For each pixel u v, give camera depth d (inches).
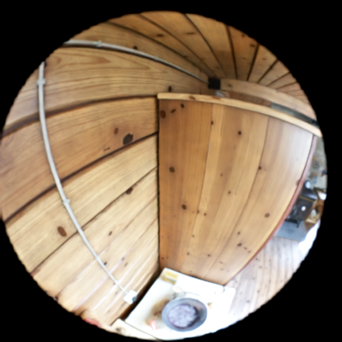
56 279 9.17
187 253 30.20
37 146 7.15
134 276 27.16
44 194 8.61
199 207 22.76
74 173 11.38
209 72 33.59
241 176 17.25
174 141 19.79
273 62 11.95
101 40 7.74
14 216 6.03
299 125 10.06
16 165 5.84
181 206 24.47
